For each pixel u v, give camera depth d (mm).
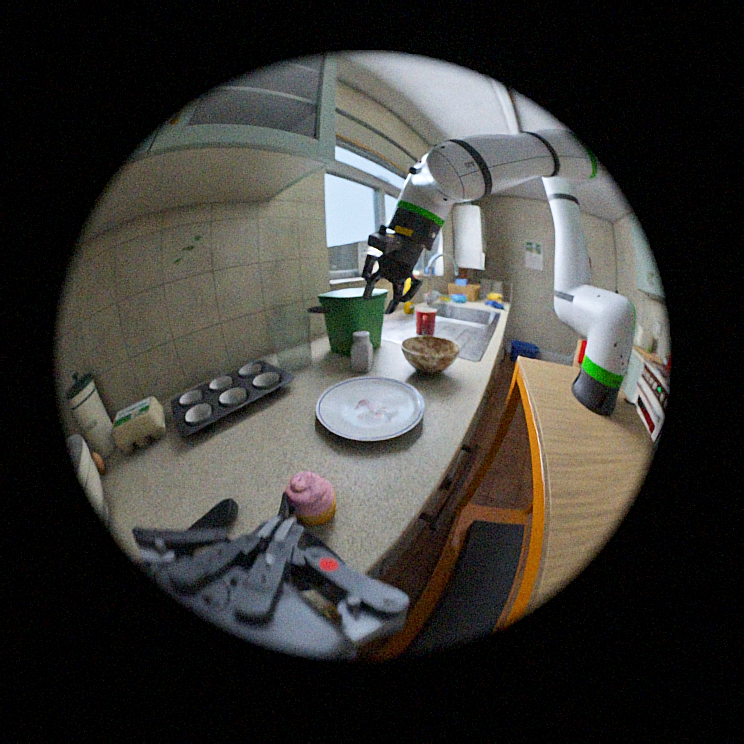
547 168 131
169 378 416
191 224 357
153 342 363
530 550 111
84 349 165
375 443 323
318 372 559
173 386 429
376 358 626
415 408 380
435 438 321
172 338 409
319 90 184
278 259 611
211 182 270
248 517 188
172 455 254
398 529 185
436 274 1714
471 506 781
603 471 120
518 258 2255
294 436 340
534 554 98
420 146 1067
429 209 308
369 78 340
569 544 66
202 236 398
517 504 801
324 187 651
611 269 1167
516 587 300
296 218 608
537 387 366
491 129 642
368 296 490
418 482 247
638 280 476
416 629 225
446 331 858
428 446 307
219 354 535
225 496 210
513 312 2596
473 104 417
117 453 193
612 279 1210
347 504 222
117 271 221
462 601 281
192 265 405
